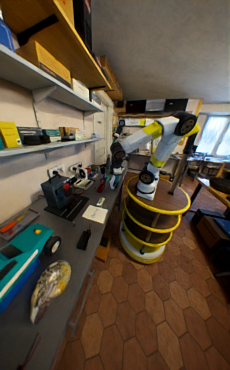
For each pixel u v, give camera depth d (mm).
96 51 952
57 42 461
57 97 631
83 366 471
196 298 709
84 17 448
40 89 497
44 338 200
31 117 556
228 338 548
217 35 722
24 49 361
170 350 517
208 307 667
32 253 280
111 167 554
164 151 485
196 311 650
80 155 1155
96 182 943
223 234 975
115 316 630
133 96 2160
